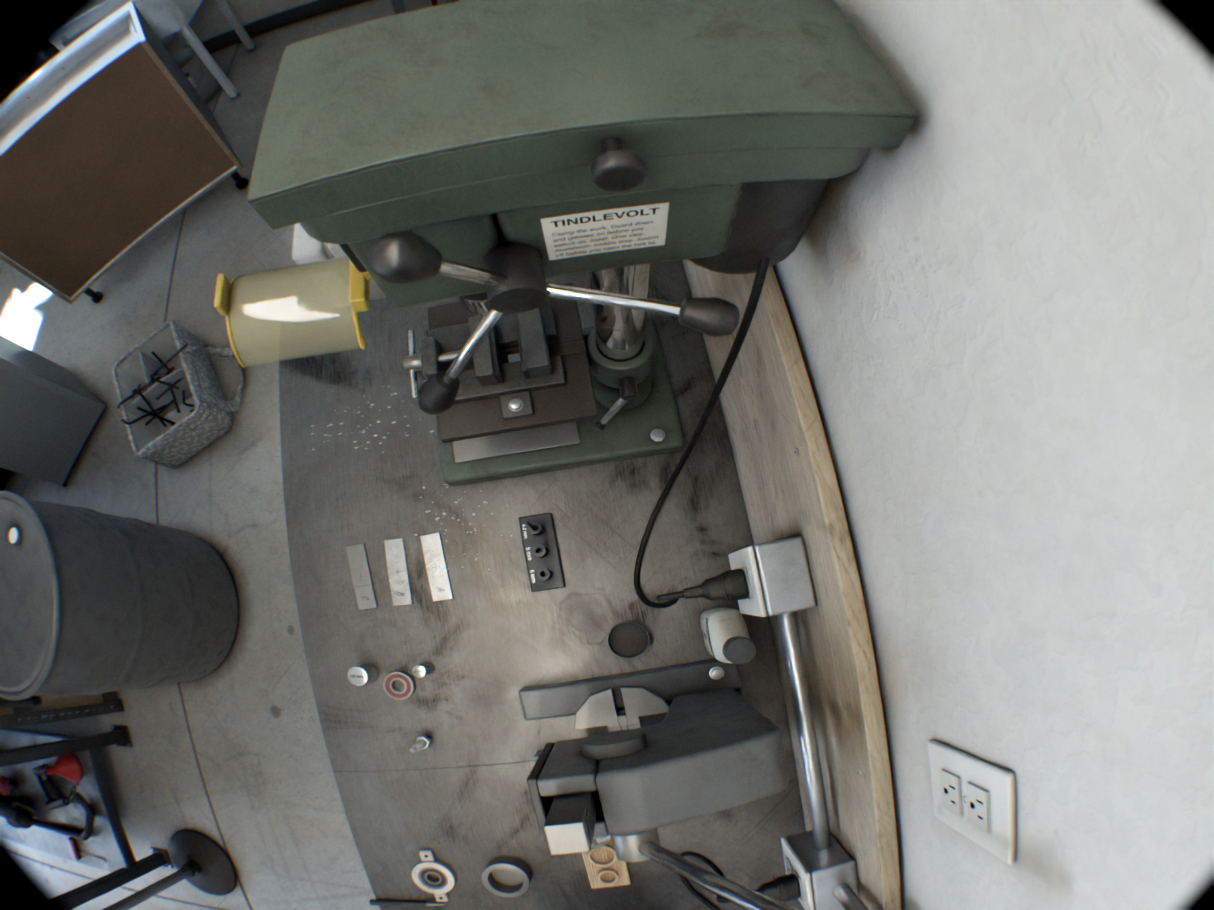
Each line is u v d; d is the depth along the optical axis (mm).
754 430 690
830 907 494
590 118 244
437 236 339
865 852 481
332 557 800
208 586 1404
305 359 861
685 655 774
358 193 258
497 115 245
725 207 357
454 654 774
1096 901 183
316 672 766
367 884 1386
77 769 1224
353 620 782
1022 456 264
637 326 591
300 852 1402
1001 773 287
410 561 799
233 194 1863
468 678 767
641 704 714
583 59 254
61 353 1743
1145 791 171
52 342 1755
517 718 757
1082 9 127
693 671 737
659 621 783
